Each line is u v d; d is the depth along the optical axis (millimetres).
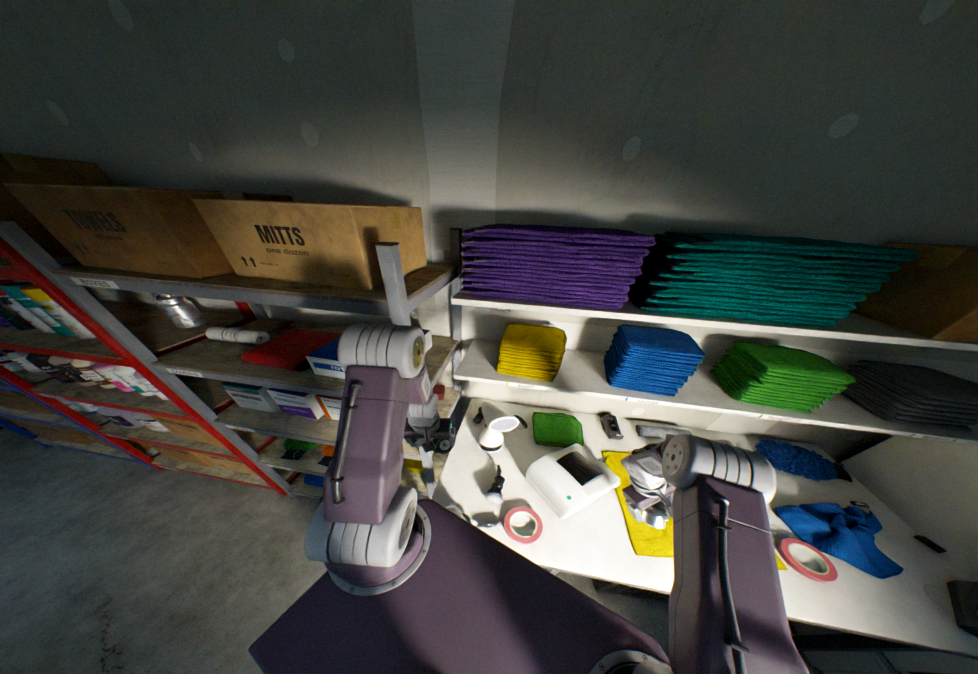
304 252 573
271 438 1462
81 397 1179
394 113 673
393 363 315
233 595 1219
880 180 603
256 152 788
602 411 1268
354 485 300
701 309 611
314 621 329
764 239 538
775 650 209
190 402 998
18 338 977
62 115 812
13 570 1271
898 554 791
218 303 1235
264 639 315
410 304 584
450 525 434
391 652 309
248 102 711
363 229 532
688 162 639
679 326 918
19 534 1403
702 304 612
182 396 976
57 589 1216
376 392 314
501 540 787
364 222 531
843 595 700
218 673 1019
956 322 524
